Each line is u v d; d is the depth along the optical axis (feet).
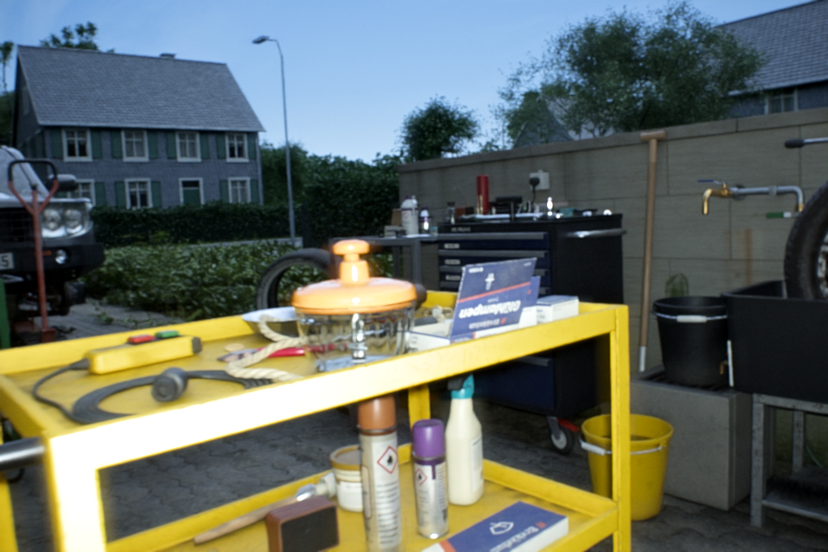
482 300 2.695
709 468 6.706
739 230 8.002
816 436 7.539
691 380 7.100
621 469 3.365
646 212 8.626
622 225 9.210
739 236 8.009
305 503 3.344
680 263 8.621
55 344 3.052
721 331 6.949
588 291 8.558
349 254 2.770
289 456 8.924
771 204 7.688
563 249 8.176
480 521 3.349
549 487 3.771
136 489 7.976
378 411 3.134
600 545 6.122
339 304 2.429
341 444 9.318
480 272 2.617
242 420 1.985
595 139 9.351
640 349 8.601
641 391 7.222
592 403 8.711
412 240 10.012
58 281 15.029
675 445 6.972
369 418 3.140
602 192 9.398
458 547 3.095
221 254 33.257
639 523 6.497
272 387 2.052
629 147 9.009
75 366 2.760
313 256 12.947
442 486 3.397
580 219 8.369
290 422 10.445
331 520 3.330
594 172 9.464
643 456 6.416
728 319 6.226
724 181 7.670
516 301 2.825
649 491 6.510
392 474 3.186
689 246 8.506
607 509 3.486
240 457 8.963
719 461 6.619
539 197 10.243
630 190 9.064
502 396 8.958
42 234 14.949
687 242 8.521
